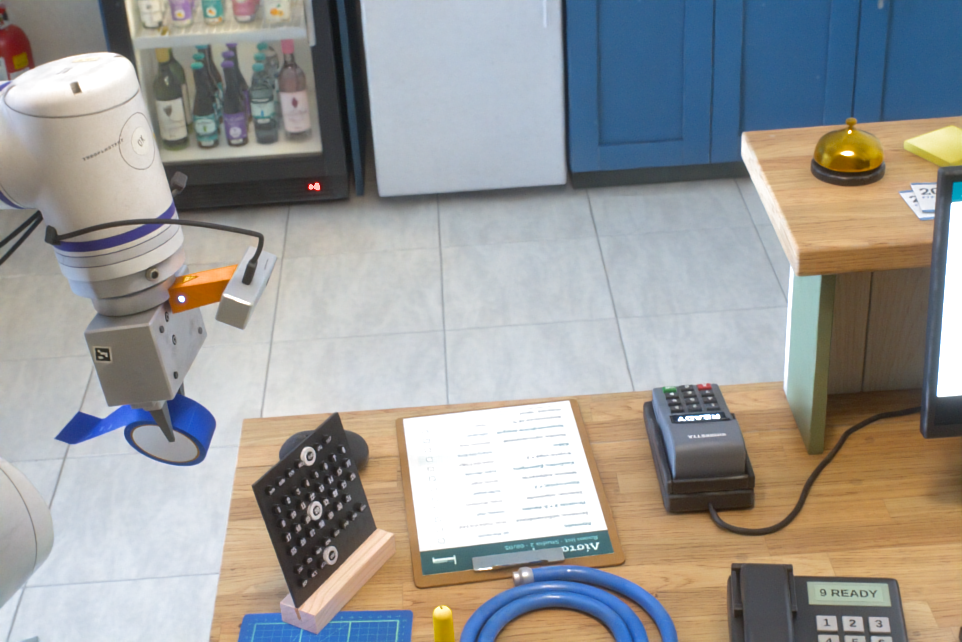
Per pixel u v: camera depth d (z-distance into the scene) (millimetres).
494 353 3448
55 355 3544
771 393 1925
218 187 4059
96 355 1217
